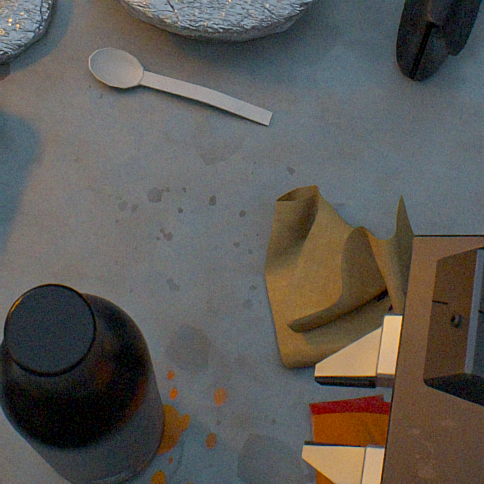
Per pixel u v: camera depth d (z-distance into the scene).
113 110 0.846
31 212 0.818
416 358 0.535
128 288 0.799
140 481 0.753
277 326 0.783
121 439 0.606
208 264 0.805
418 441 0.517
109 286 0.799
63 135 0.839
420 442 0.516
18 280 0.800
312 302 0.772
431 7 0.788
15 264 0.804
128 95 0.850
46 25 0.862
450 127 0.843
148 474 0.755
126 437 0.611
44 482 0.752
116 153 0.834
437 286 0.435
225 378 0.777
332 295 0.779
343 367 0.574
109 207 0.819
